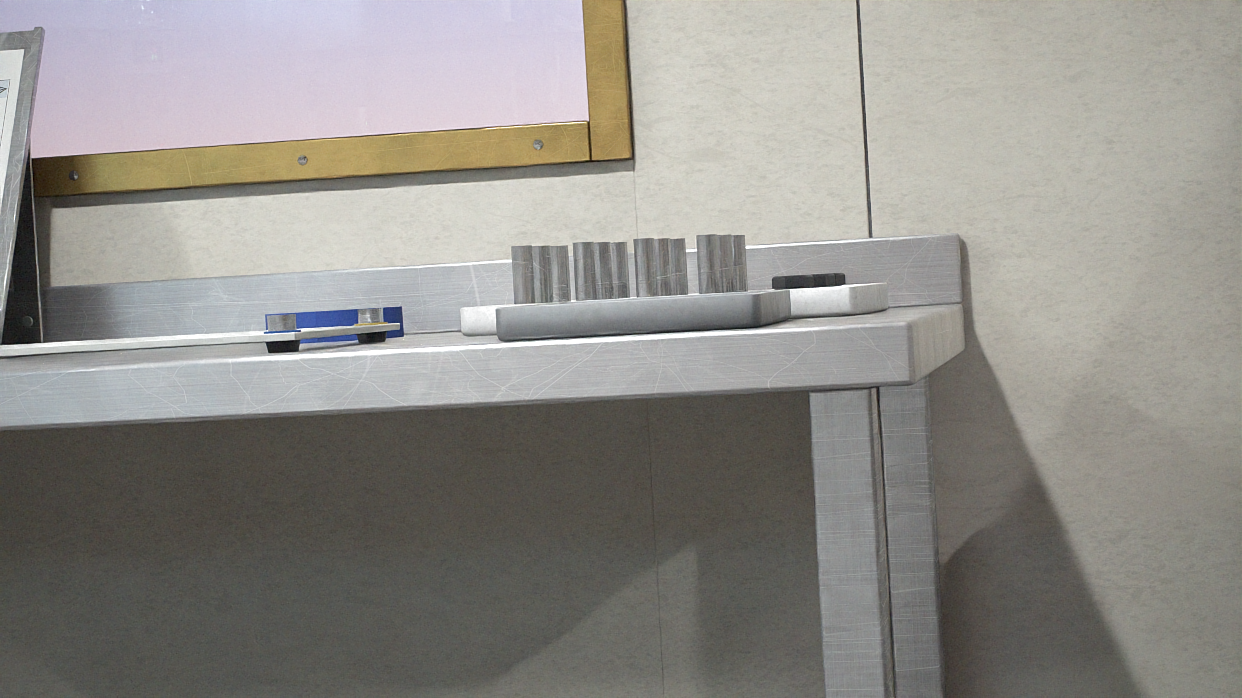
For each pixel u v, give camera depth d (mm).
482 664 2432
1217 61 2311
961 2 2345
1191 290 2321
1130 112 2325
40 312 2470
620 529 2408
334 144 2428
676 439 2397
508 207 2416
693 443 2395
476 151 2407
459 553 2433
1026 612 2352
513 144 2401
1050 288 2340
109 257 2478
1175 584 2330
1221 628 2325
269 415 1779
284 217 2450
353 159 2425
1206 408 2322
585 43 2389
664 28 2388
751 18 2375
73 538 2492
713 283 2081
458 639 2435
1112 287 2331
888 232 2361
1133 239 2327
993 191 2346
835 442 1747
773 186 2377
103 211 2478
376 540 2445
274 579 2461
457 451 2430
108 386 1795
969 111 2347
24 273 2470
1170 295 2324
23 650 2503
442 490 2433
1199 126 2315
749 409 2386
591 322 1760
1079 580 2343
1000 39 2341
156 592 2480
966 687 2362
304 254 2448
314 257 2446
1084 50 2329
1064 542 2345
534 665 2424
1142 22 2321
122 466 2482
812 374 1718
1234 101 2310
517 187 2414
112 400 1795
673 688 2404
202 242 2463
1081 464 2340
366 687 2450
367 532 2446
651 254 2087
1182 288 2322
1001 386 2349
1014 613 2353
